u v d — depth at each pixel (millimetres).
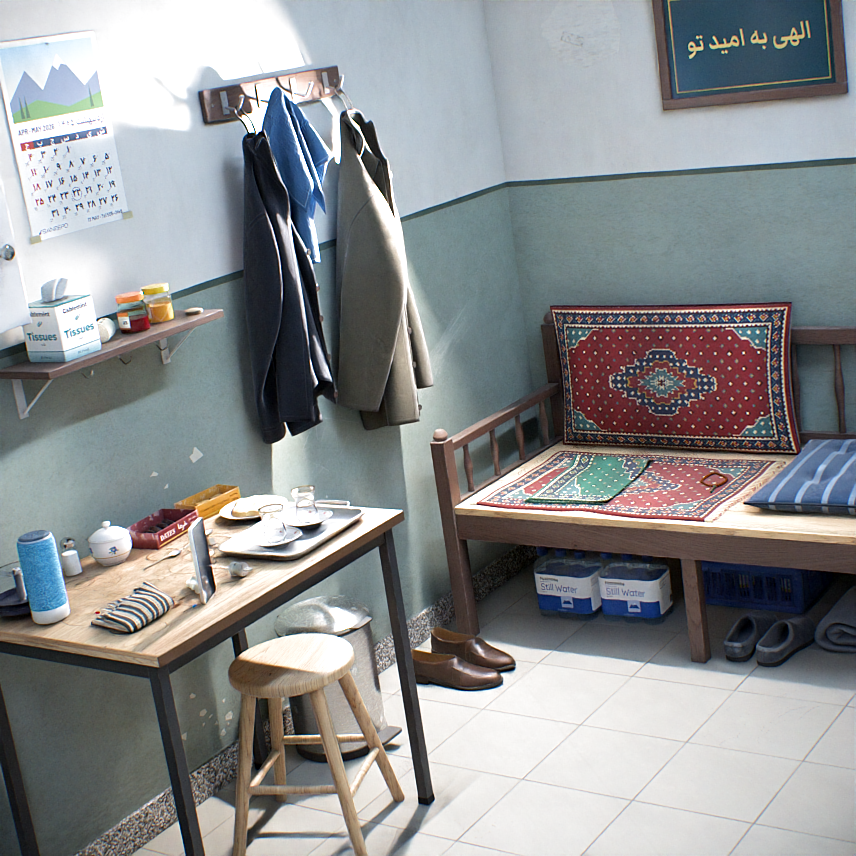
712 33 4473
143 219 3691
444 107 4717
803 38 4328
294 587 3291
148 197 3703
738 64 4456
